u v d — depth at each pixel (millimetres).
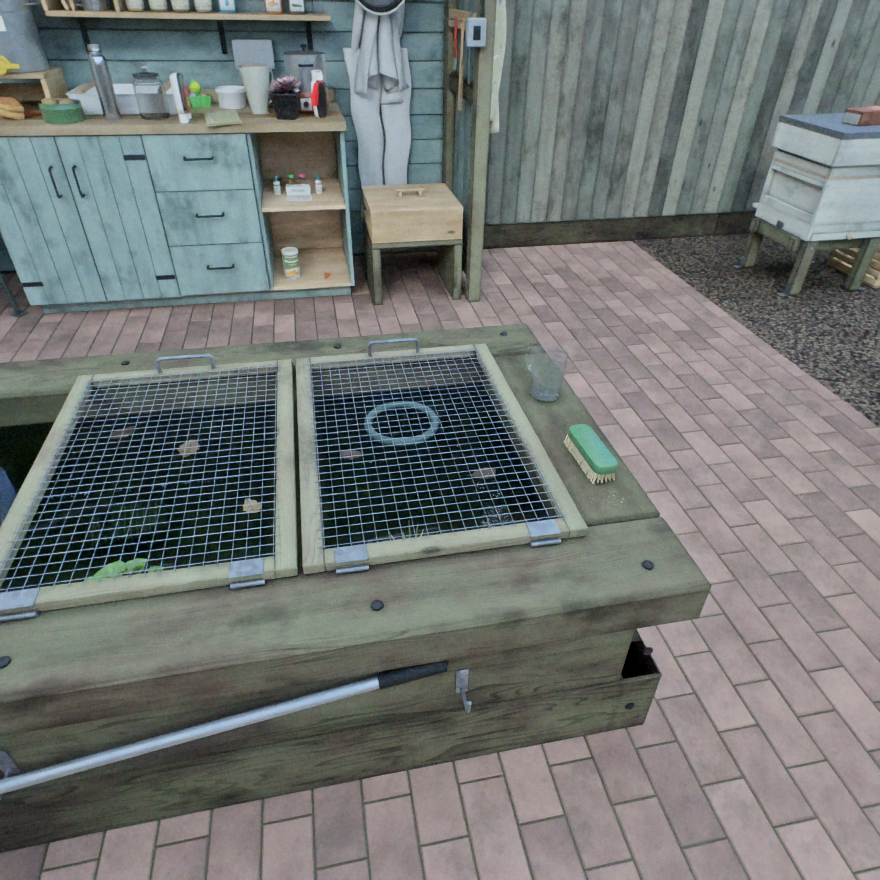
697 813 1328
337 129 2904
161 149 2822
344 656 1076
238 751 1217
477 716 1310
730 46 3675
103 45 3047
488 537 1230
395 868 1238
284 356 1854
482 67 2768
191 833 1283
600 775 1391
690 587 1170
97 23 2995
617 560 1219
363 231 3546
